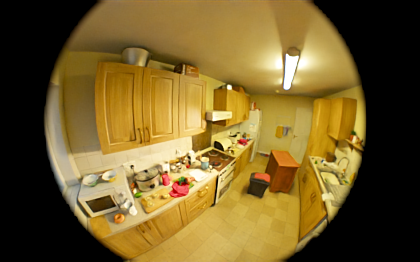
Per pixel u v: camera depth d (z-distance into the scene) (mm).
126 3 211
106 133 533
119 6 209
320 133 1272
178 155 1469
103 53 563
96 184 464
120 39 481
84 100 525
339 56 305
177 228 831
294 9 207
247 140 2477
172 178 1066
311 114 2181
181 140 1484
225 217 1210
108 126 547
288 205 1173
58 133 299
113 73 518
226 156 1733
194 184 1028
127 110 646
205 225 1070
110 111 546
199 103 1237
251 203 1444
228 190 1752
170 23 449
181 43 702
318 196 632
